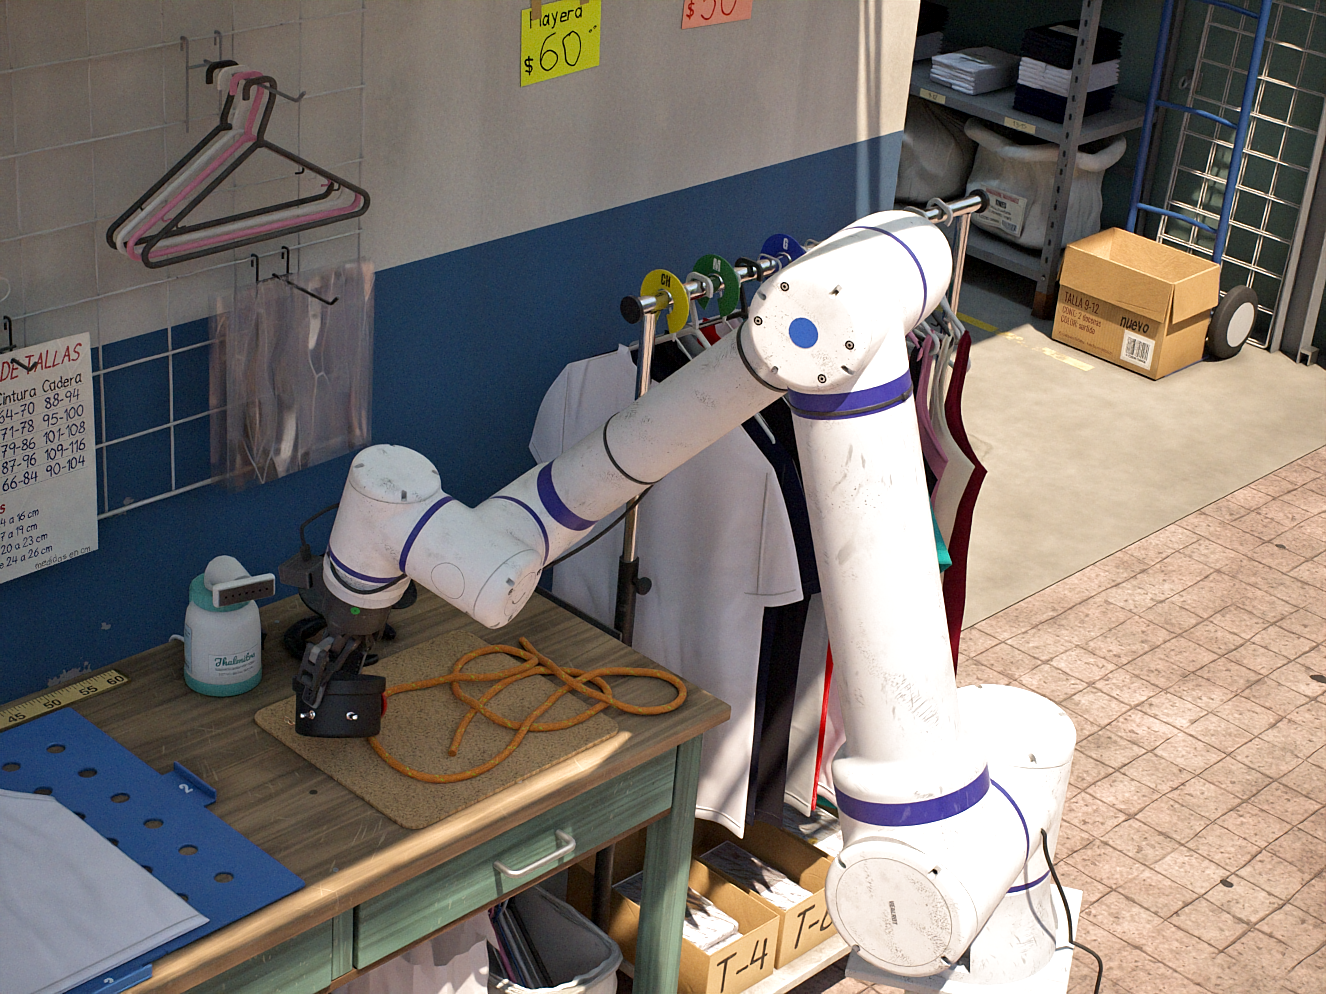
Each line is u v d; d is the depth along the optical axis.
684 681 2.959
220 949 2.410
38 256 2.704
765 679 3.115
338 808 2.651
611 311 3.487
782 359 2.116
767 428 2.979
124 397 2.876
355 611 2.576
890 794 2.241
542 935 3.222
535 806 2.695
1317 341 6.129
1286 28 5.935
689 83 3.418
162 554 3.020
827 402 2.129
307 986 2.556
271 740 2.765
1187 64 6.171
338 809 2.650
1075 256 5.925
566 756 2.776
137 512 2.962
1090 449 5.474
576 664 2.976
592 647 3.017
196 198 2.651
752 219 3.650
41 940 2.386
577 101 3.261
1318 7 5.815
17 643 2.902
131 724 2.773
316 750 2.746
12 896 2.447
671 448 2.432
